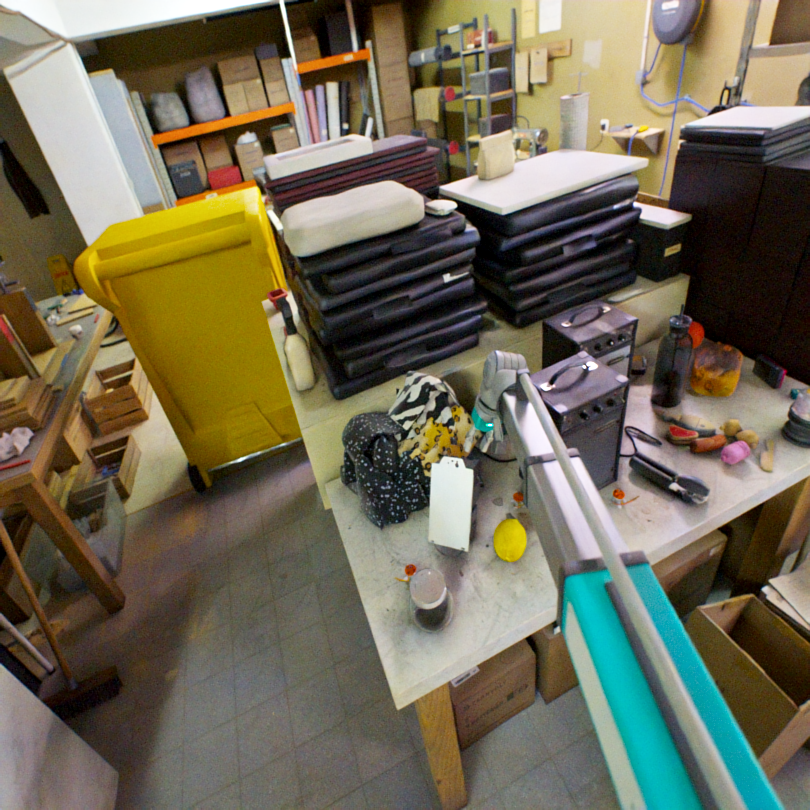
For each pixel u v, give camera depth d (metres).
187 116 5.677
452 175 6.491
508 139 1.562
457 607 0.992
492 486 1.242
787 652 1.265
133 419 3.475
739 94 2.158
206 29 5.606
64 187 4.517
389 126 6.226
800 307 1.317
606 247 1.525
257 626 1.994
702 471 1.156
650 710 0.382
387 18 5.682
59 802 1.319
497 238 1.384
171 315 2.203
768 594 1.333
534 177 1.485
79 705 1.809
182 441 2.511
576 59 3.821
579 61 3.798
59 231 5.930
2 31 3.346
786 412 1.260
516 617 0.952
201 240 1.980
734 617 1.361
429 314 1.375
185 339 2.276
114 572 2.381
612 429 1.067
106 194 4.665
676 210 1.598
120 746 1.711
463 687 1.390
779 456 1.150
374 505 1.152
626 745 0.371
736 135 1.339
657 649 0.388
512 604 0.976
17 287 6.109
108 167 4.577
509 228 1.319
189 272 2.135
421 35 6.157
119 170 4.624
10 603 2.171
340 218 1.188
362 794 1.467
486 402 0.908
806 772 1.321
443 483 1.052
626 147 3.610
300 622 1.972
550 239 1.403
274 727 1.667
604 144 3.805
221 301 2.239
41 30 3.588
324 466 1.354
